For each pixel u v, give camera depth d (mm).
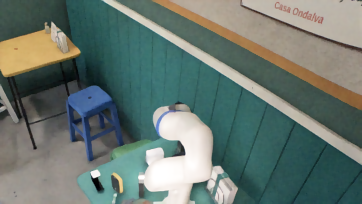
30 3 2695
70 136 2729
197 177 839
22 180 2496
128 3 1917
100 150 2661
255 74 1286
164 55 1797
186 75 1692
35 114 3064
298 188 1322
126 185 1416
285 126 1249
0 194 2416
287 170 1336
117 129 2540
